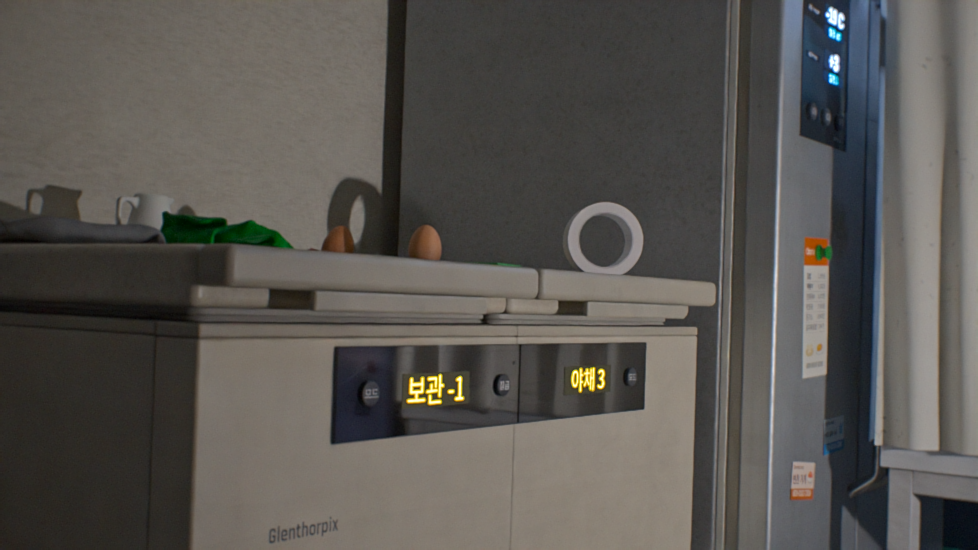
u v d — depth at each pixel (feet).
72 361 3.483
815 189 5.937
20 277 3.661
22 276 3.655
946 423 5.644
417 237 4.984
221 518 3.242
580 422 4.766
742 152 5.688
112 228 4.189
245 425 3.308
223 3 6.008
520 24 6.442
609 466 4.961
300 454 3.485
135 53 5.576
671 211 5.872
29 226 4.067
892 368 5.780
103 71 5.433
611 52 6.106
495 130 6.511
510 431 4.365
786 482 5.680
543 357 4.514
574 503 4.738
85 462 3.429
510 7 6.485
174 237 4.353
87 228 4.136
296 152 6.441
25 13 5.109
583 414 4.759
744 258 5.721
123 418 3.338
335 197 6.695
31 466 3.579
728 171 5.726
